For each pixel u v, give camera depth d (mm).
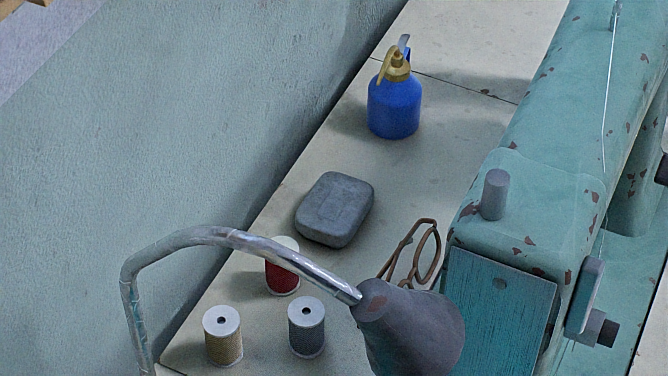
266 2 948
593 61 764
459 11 1240
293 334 895
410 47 1195
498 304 680
